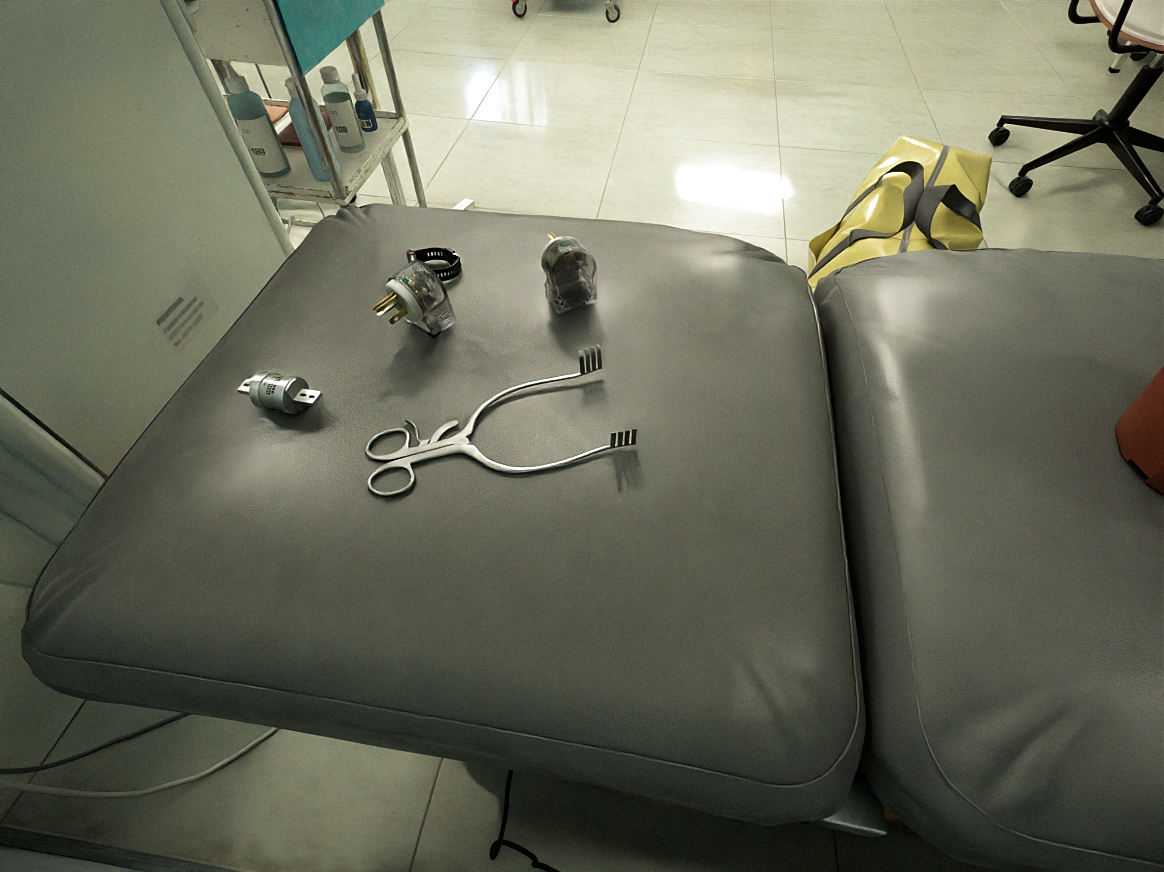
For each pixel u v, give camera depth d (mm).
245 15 856
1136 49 1633
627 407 445
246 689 353
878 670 367
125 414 650
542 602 354
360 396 459
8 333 528
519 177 2011
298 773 897
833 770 331
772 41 2806
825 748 328
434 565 369
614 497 391
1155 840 292
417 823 858
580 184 1986
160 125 648
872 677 372
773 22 2959
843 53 2711
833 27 2915
